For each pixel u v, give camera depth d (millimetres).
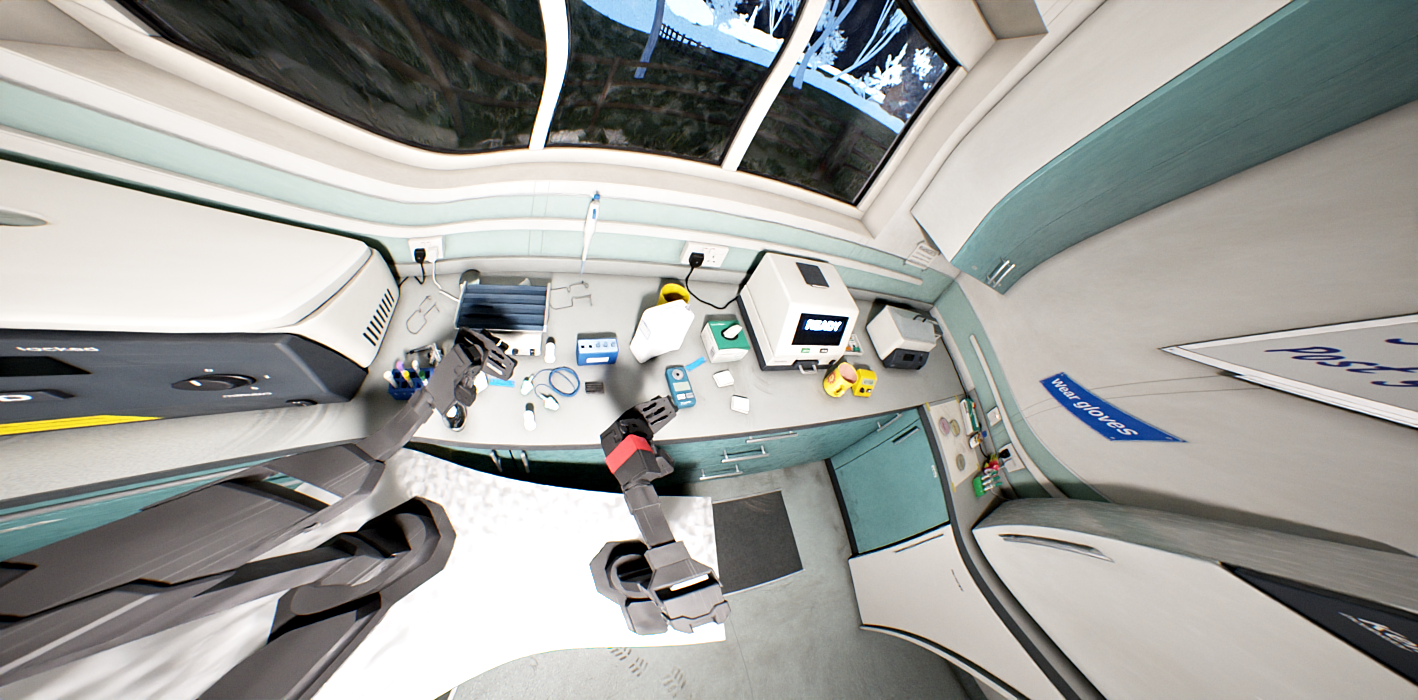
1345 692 755
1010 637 988
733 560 1660
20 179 568
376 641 521
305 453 341
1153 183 947
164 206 592
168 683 500
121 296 498
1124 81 714
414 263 874
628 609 671
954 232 1071
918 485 1462
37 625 281
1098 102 727
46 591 290
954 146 961
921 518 1391
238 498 318
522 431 836
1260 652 782
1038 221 960
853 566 1734
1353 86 852
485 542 662
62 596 289
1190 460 1039
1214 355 1005
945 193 1069
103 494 583
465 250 961
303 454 340
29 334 491
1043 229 1011
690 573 456
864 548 1714
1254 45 671
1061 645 945
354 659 513
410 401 418
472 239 940
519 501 784
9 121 625
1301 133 944
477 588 584
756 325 1243
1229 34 666
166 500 316
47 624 281
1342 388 946
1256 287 992
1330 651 749
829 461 2173
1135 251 1087
